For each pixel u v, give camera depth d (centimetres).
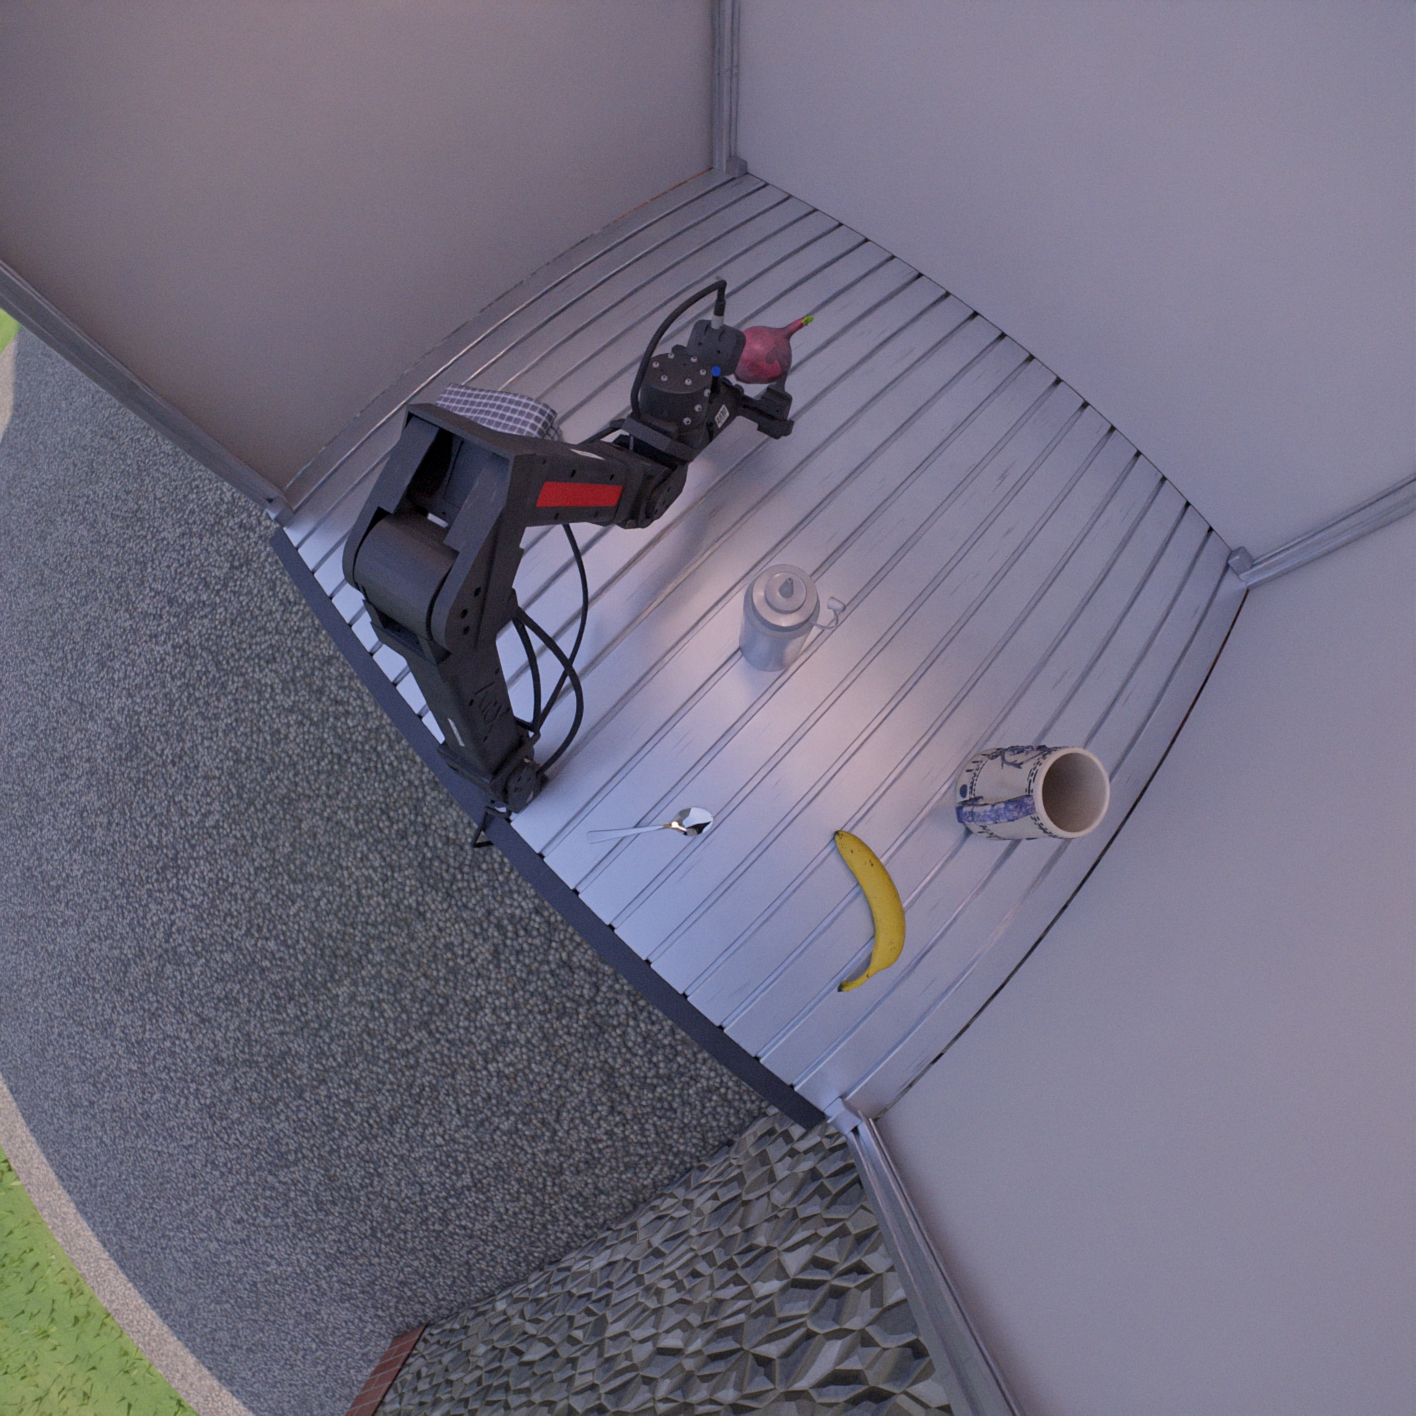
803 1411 36.6
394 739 141.8
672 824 61.9
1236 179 33.2
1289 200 30.1
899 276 78.2
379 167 45.3
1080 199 50.1
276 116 30.8
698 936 60.0
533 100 51.4
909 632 66.8
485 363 73.7
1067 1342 17.2
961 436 72.3
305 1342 93.2
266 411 58.6
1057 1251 24.6
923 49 45.1
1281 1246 12.8
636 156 71.1
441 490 30.4
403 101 40.1
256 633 146.6
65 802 132.5
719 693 65.1
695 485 70.0
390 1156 117.8
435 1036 126.7
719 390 54.8
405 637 32.0
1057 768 55.6
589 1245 111.8
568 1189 118.8
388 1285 105.7
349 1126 119.0
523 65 45.7
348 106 35.9
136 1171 103.2
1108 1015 41.5
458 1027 127.5
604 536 68.5
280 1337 92.0
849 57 52.0
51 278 23.1
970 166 56.8
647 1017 129.9
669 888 60.9
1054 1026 46.5
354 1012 126.7
